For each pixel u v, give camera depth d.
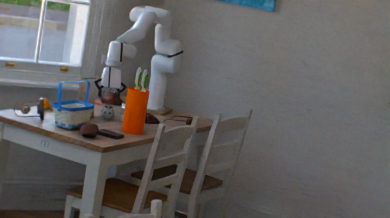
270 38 5.747
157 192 4.868
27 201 5.658
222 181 5.297
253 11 5.787
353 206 5.579
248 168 5.895
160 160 4.504
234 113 5.910
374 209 5.518
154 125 5.054
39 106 4.692
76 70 5.627
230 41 5.881
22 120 4.661
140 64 6.029
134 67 5.976
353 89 5.517
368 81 5.469
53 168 5.700
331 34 5.555
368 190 5.526
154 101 5.375
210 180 5.275
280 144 5.774
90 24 5.593
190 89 6.051
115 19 5.665
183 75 6.067
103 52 5.650
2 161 4.771
